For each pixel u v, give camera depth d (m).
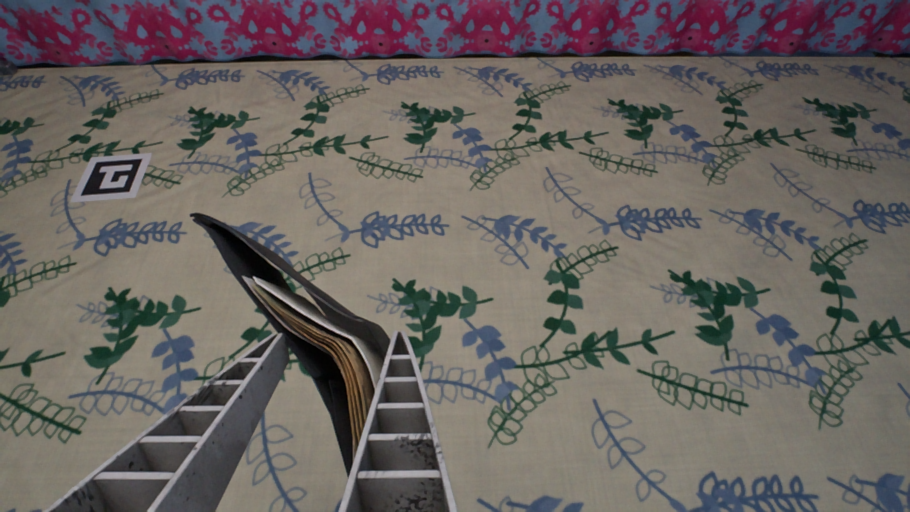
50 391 0.493
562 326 0.547
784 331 0.547
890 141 0.746
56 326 0.536
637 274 0.590
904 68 0.867
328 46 0.843
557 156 0.710
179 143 0.715
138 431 0.471
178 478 0.122
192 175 0.677
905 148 0.737
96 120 0.744
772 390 0.506
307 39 0.822
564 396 0.500
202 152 0.704
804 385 0.510
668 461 0.464
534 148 0.720
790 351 0.533
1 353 0.516
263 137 0.725
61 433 0.468
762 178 0.691
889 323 0.555
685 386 0.508
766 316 0.559
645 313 0.559
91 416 0.479
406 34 0.830
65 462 0.453
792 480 0.454
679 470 0.459
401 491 0.123
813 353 0.532
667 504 0.441
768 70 0.851
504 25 0.811
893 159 0.721
